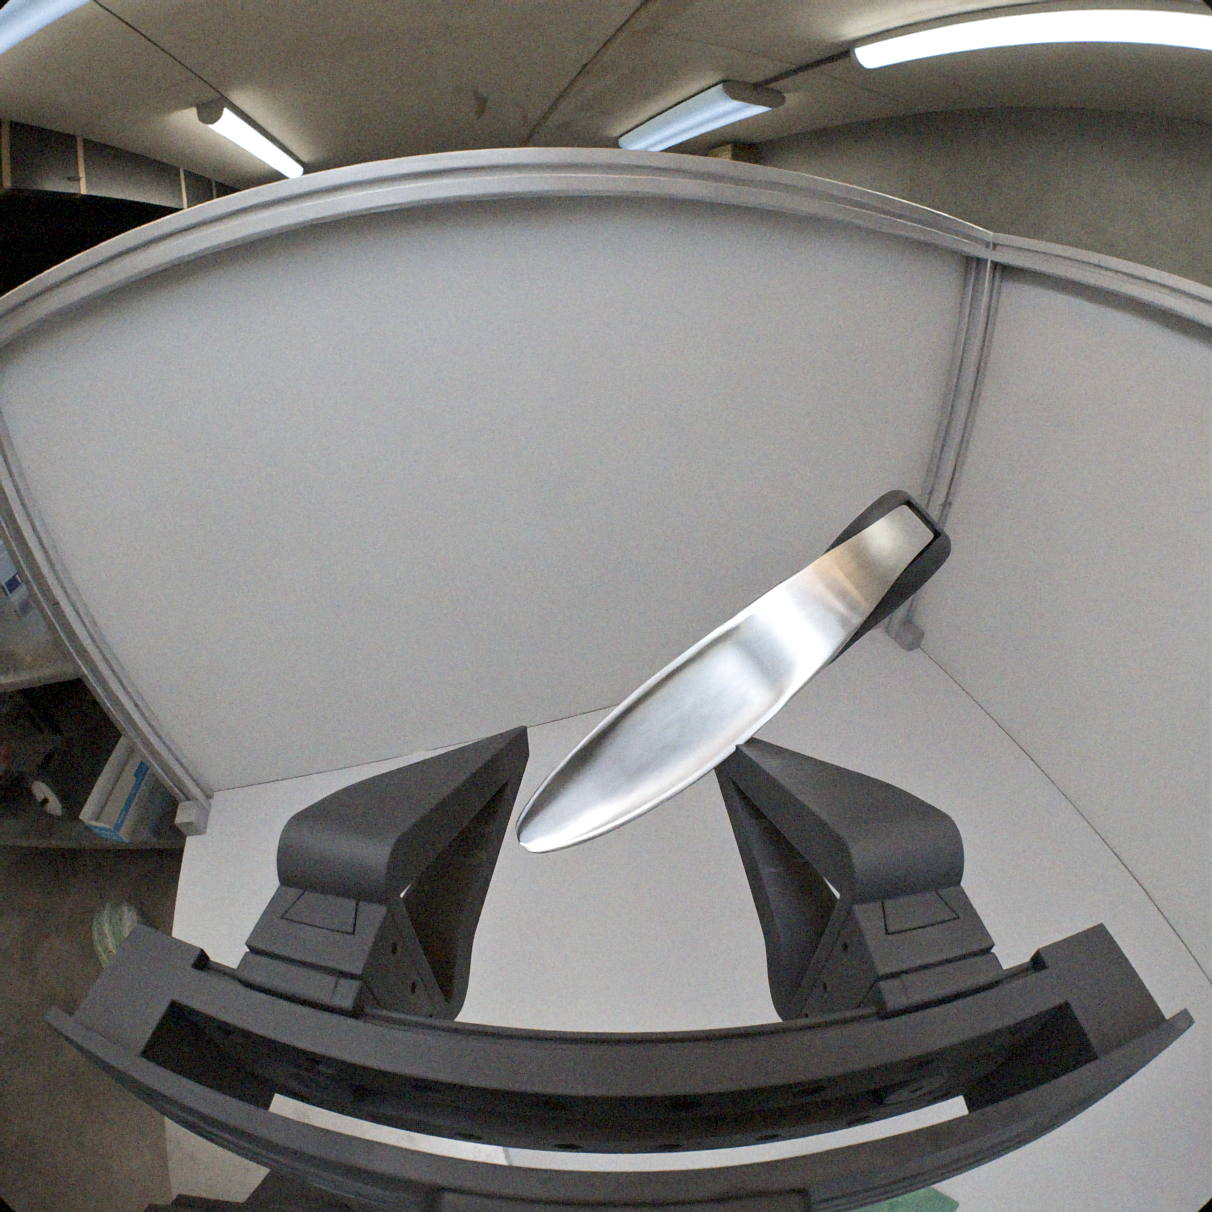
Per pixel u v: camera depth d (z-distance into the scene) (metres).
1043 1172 0.199
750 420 0.589
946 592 0.791
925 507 0.759
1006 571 0.661
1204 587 0.356
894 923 0.058
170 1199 0.410
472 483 0.529
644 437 0.561
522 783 0.683
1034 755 0.642
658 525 0.634
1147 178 0.629
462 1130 0.051
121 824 0.991
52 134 0.493
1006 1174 0.217
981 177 1.167
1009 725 0.690
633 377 0.517
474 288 0.418
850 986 0.058
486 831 0.111
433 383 0.457
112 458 0.368
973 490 0.692
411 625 0.601
